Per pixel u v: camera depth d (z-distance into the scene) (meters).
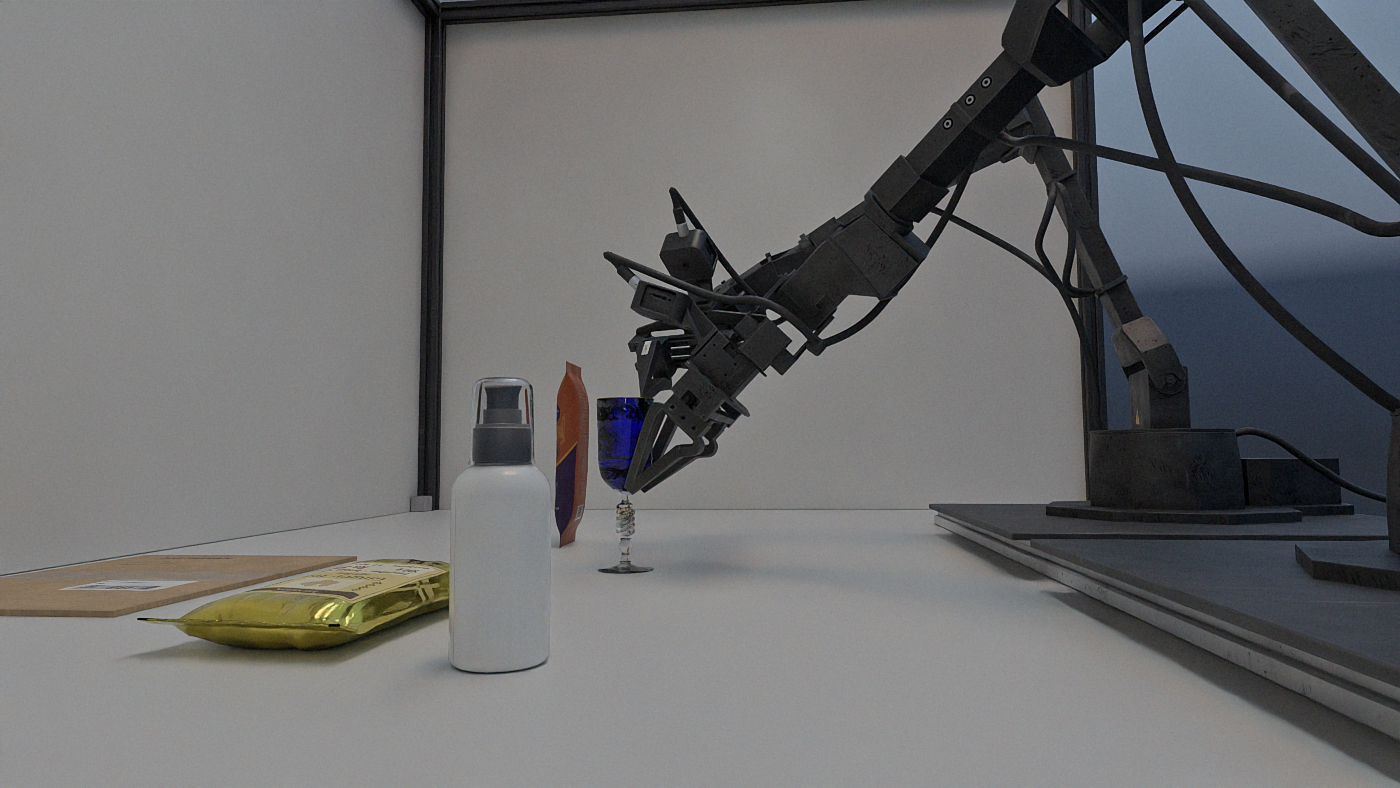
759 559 0.790
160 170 0.914
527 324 1.564
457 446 1.561
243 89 1.056
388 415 1.425
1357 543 0.486
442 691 0.356
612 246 1.559
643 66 1.578
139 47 0.888
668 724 0.310
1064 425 1.455
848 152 1.527
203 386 0.975
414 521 1.278
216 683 0.372
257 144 1.082
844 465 1.487
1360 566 0.391
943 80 1.519
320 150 1.229
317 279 1.215
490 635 0.382
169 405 0.921
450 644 0.393
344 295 1.289
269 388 1.099
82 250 0.812
